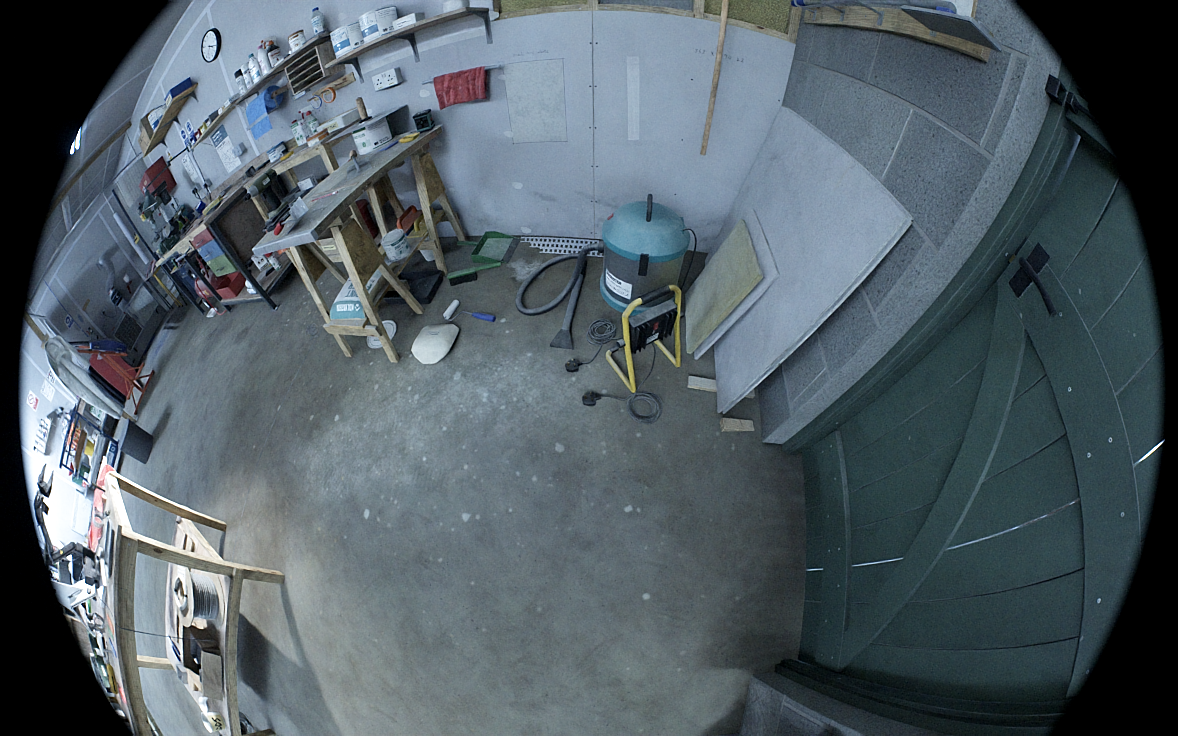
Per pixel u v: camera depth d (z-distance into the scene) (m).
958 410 0.391
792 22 0.525
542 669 0.750
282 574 0.797
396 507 0.998
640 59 0.838
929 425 0.478
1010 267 0.218
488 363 1.299
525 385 1.246
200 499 0.886
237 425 1.137
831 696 0.417
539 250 1.670
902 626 0.378
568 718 0.662
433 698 0.664
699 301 1.269
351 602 0.804
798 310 0.748
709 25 0.648
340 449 1.101
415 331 1.401
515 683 0.721
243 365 1.353
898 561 0.476
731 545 0.937
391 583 0.860
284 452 1.079
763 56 0.699
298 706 0.507
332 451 1.095
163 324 1.893
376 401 1.215
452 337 1.314
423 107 1.042
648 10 0.646
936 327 0.424
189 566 0.366
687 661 0.753
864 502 0.668
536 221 1.639
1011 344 0.240
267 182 0.618
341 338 1.251
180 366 1.409
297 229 0.695
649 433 1.143
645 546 0.950
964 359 0.379
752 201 1.078
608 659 0.769
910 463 0.523
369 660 0.701
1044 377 0.167
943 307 0.388
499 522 0.989
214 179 1.090
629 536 0.967
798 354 0.907
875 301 0.536
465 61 0.859
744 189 1.159
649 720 0.652
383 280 1.200
